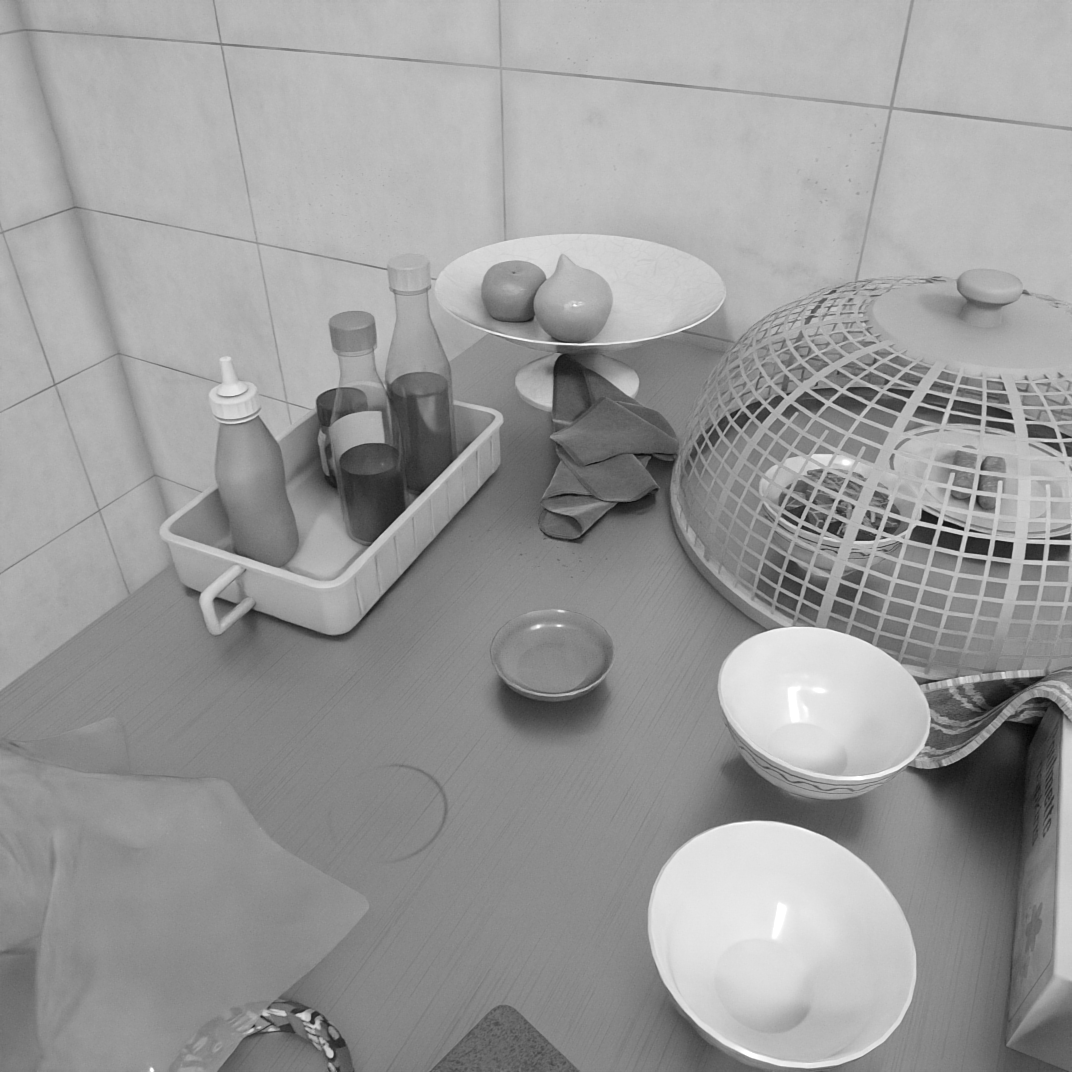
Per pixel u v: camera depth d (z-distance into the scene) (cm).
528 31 91.5
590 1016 41.7
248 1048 40.6
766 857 43.9
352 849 48.9
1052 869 41.0
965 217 81.3
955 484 73.2
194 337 143.2
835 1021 39.6
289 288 127.3
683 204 93.5
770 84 83.3
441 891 46.9
